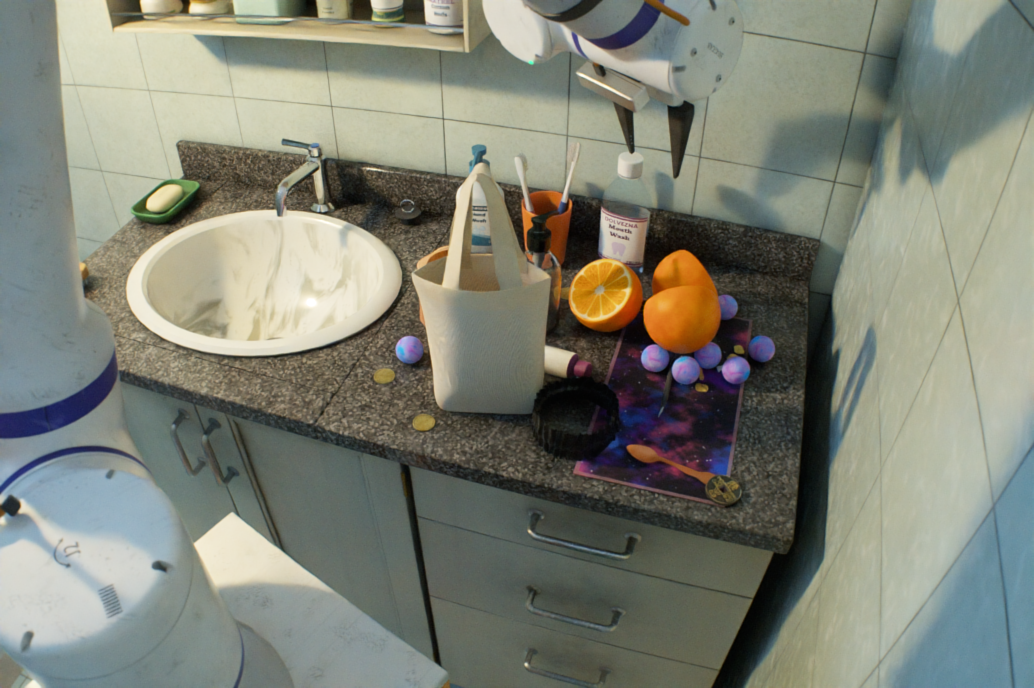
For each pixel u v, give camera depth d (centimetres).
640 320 110.3
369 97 123.5
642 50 63.7
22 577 46.5
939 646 42.7
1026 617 32.8
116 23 113.3
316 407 97.8
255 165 137.5
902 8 89.5
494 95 116.6
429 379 101.8
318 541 124.4
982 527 41.1
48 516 50.5
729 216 117.2
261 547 82.0
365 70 120.4
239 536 83.0
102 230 166.0
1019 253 43.7
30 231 49.2
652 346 101.2
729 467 89.9
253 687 61.6
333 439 96.1
